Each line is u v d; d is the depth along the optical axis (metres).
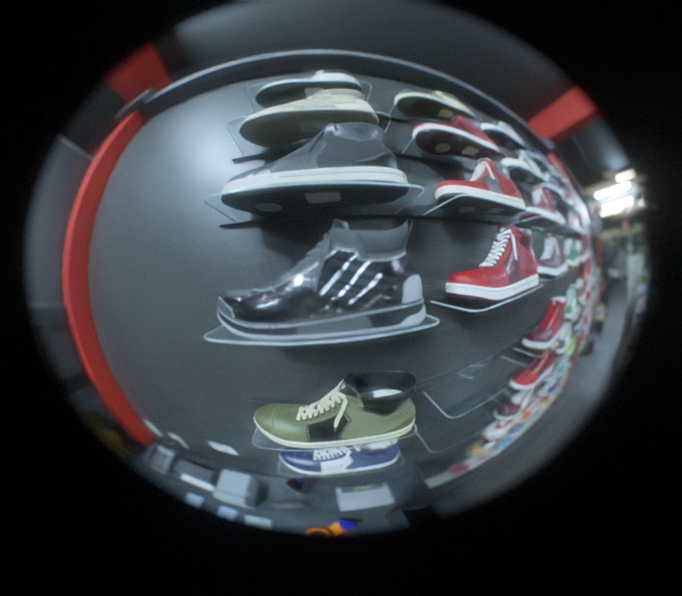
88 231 0.223
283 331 0.178
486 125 0.331
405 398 0.179
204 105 0.348
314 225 0.336
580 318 0.307
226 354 0.290
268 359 0.300
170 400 0.237
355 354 0.317
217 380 0.278
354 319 0.188
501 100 0.497
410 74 0.394
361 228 0.344
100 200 0.260
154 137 0.314
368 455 0.166
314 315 0.187
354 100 0.228
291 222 0.332
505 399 0.326
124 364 0.221
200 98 0.351
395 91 0.431
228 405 0.269
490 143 0.266
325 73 0.254
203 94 0.355
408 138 0.389
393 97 0.420
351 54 0.303
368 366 0.317
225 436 0.242
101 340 0.206
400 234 0.206
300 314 0.185
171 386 0.250
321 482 0.194
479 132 0.272
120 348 0.230
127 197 0.288
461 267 0.359
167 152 0.317
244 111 0.355
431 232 0.359
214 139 0.336
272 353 0.302
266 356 0.300
